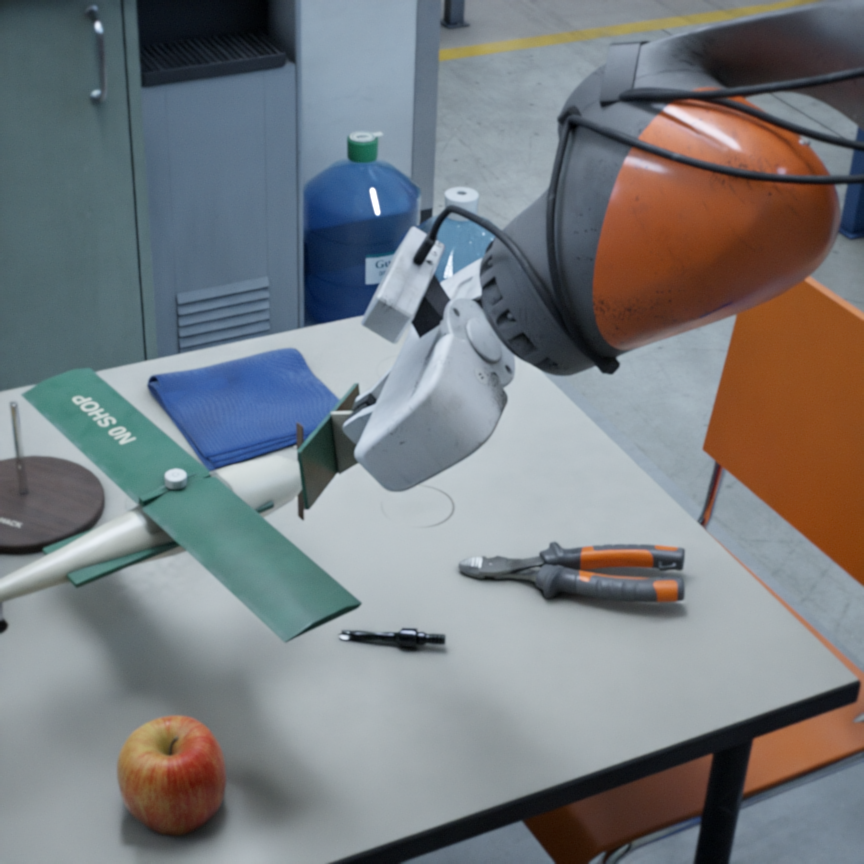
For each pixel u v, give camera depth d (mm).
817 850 2168
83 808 1189
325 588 1143
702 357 3219
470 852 2147
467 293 1071
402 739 1259
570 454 1589
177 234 2860
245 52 2767
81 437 1296
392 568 1434
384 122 3341
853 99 921
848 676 1336
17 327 2571
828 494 1787
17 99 2383
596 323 949
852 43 901
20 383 2624
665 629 1378
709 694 1313
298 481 1297
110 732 1254
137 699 1286
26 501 1469
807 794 2253
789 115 4258
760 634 1376
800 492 1826
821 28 916
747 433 1891
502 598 1405
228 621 1367
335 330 1771
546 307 949
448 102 4248
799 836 2188
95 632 1350
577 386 3114
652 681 1323
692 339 3276
